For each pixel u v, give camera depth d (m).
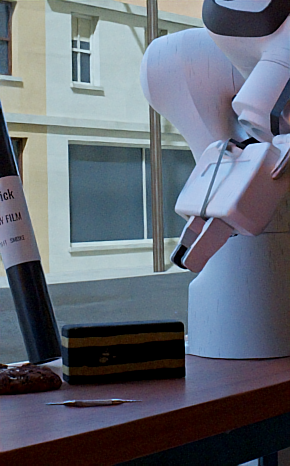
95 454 0.836
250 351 1.233
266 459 1.664
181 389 1.033
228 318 1.254
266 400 1.032
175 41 1.342
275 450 1.116
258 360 1.222
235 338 1.243
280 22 1.026
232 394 0.994
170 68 1.326
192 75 1.314
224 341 1.248
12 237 1.239
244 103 0.996
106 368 1.090
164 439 0.905
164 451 0.973
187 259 0.957
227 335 1.248
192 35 1.341
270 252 1.267
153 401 0.968
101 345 1.092
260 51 1.048
